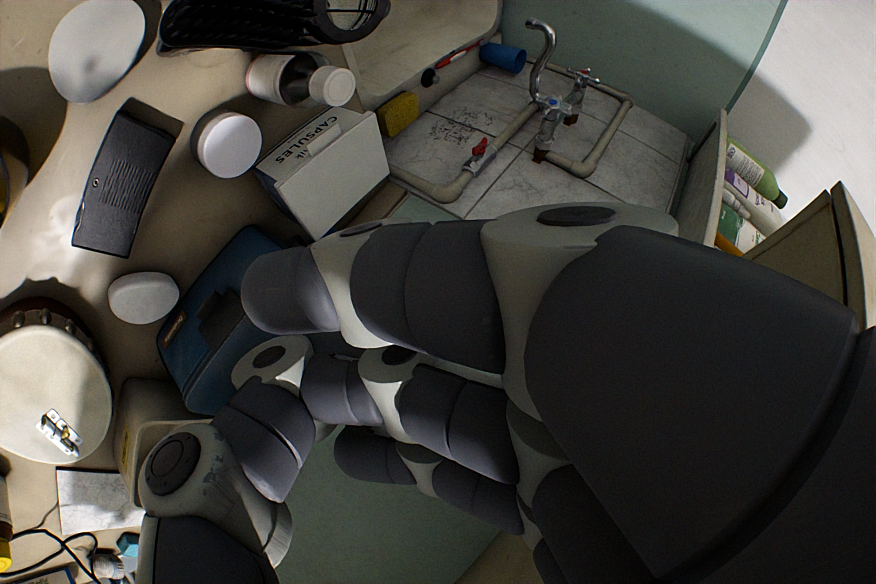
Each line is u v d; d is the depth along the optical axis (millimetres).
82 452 94
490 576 252
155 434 267
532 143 549
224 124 177
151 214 186
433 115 587
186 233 238
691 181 474
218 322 245
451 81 592
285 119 273
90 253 125
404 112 501
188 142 186
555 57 616
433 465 74
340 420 69
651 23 387
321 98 183
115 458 172
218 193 252
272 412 58
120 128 95
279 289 54
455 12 552
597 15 446
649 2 341
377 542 338
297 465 59
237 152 206
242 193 282
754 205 393
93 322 146
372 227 54
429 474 76
